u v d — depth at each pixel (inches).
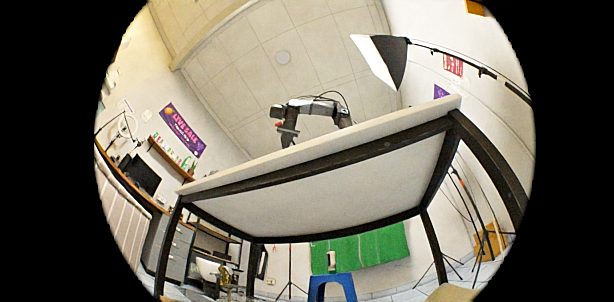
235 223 28.06
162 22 42.87
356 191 18.92
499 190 4.78
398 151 14.25
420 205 25.02
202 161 85.14
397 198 21.85
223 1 50.59
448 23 24.86
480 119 29.85
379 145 12.35
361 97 103.80
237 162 121.47
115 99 23.83
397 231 53.33
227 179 16.47
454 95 10.21
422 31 41.41
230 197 19.59
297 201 20.04
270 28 69.41
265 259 74.29
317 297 30.80
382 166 15.72
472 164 38.80
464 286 12.26
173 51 62.99
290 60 84.78
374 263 45.98
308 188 17.82
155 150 51.01
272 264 71.19
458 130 9.85
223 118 109.47
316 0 58.90
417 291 29.85
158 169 50.63
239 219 25.95
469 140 8.45
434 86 53.55
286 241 32.20
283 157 14.12
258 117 111.68
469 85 30.39
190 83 83.36
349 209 22.77
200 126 90.23
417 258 46.59
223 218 26.48
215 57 76.10
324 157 13.98
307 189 17.97
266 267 70.37
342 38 75.84
